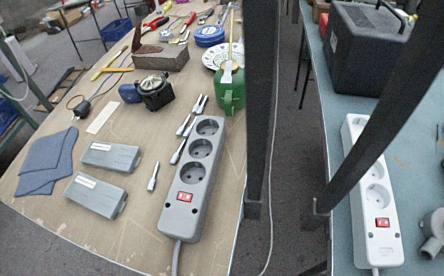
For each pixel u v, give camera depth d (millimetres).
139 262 252
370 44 337
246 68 136
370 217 228
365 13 400
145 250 264
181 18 830
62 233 279
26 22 4079
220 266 246
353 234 249
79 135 429
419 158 312
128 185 338
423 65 92
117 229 286
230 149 374
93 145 385
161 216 260
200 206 268
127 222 294
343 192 217
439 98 406
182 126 407
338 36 414
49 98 1817
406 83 104
